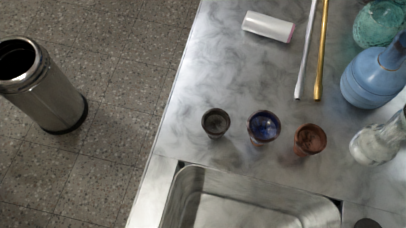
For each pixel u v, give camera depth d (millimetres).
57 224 1577
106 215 1597
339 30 987
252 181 814
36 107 1470
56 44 1989
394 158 829
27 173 1672
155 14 2097
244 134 846
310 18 983
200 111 870
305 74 923
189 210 1017
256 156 823
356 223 760
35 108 1476
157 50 1987
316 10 1016
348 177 807
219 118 803
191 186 972
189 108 873
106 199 1627
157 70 1931
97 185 1654
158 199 776
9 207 1606
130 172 1683
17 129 1766
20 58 1496
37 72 1330
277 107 879
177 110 870
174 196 834
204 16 998
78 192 1638
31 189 1641
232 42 962
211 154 823
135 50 1984
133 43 2004
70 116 1674
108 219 1590
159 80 1904
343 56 950
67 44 1991
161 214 762
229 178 840
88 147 1732
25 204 1612
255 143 825
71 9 2098
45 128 1716
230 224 1003
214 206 1024
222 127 794
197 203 1026
